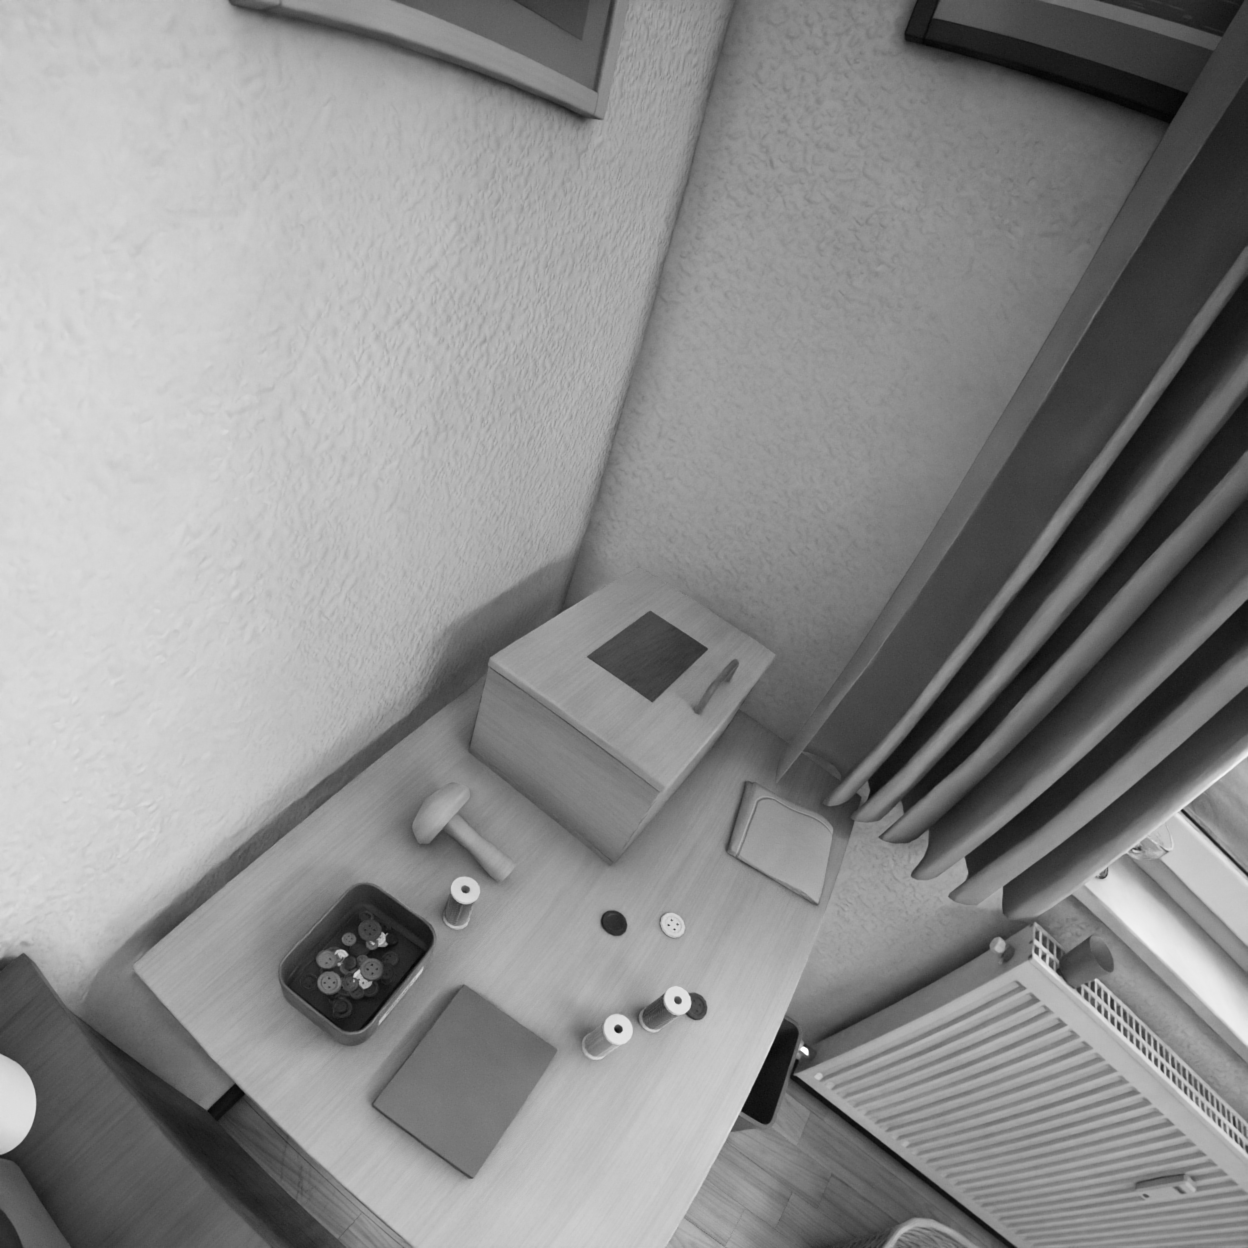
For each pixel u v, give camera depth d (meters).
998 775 0.506
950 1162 0.878
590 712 0.533
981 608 0.425
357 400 0.363
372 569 0.503
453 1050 0.477
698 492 0.676
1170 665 0.282
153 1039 0.693
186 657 0.397
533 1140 0.450
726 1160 1.101
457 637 0.712
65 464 0.245
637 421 0.666
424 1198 0.417
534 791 0.630
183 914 0.591
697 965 0.552
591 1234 0.408
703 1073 0.490
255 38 0.150
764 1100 0.969
